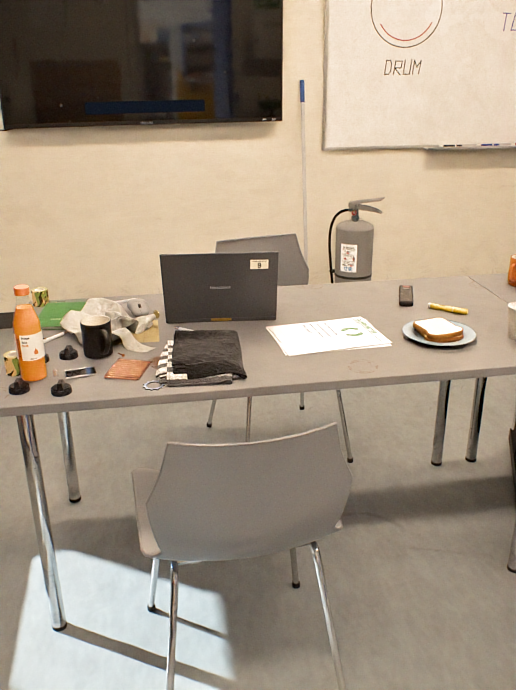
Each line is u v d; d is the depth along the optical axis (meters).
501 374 1.754
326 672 1.774
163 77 3.573
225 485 1.330
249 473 1.323
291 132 3.863
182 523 1.371
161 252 4.008
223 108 3.681
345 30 3.686
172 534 1.388
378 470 2.635
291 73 3.741
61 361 1.804
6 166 3.689
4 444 2.833
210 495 1.339
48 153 3.699
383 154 3.995
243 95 3.672
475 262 4.355
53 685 1.742
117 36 3.463
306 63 3.733
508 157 4.122
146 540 1.538
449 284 2.366
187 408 3.109
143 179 3.832
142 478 1.757
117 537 2.283
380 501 2.453
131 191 3.847
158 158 3.802
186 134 3.776
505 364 1.761
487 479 2.570
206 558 1.451
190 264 1.914
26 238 3.853
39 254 3.899
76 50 3.457
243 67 3.617
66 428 2.345
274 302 2.018
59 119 3.570
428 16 3.725
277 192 3.981
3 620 1.946
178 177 3.859
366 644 1.858
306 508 1.415
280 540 1.447
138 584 2.079
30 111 3.533
